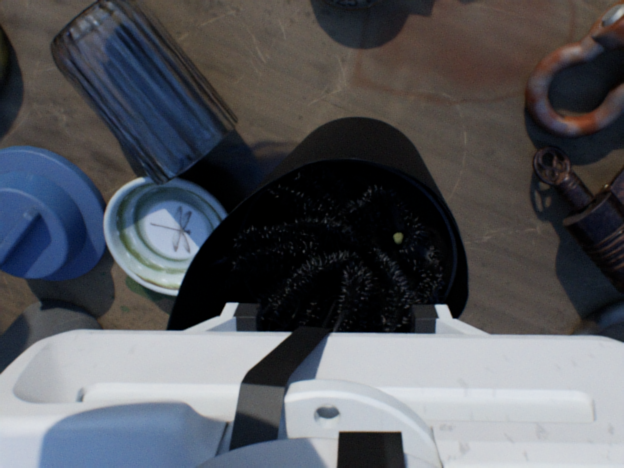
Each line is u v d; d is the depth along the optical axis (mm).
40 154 442
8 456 154
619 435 157
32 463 153
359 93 400
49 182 446
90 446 151
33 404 159
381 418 153
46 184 443
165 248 465
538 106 376
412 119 404
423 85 393
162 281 468
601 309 446
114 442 150
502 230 433
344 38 385
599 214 377
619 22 333
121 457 151
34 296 516
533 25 368
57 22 404
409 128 407
